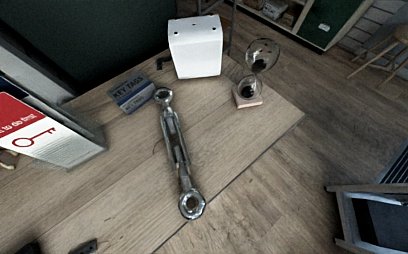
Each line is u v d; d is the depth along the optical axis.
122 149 0.385
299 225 1.028
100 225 0.311
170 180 0.343
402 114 1.353
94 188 0.345
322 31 1.560
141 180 0.347
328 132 1.318
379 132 1.291
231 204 1.110
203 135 0.389
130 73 0.509
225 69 0.491
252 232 1.026
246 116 0.407
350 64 1.658
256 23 2.104
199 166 0.354
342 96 1.477
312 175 1.167
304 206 1.077
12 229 0.317
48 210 0.330
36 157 0.305
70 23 0.436
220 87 0.458
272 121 0.396
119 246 0.293
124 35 0.548
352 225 0.893
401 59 1.471
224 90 0.452
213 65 0.421
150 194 0.332
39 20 0.394
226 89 0.453
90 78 0.581
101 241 0.298
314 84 1.563
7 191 0.354
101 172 0.361
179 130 0.371
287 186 1.142
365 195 0.958
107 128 0.416
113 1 0.461
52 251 0.296
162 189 0.335
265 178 1.177
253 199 1.116
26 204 0.338
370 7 1.435
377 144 1.245
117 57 0.589
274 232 1.019
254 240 1.006
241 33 2.022
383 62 1.576
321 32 1.572
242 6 2.158
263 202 1.104
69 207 0.330
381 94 1.461
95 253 0.290
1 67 0.361
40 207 0.334
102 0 0.444
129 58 0.622
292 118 0.396
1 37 0.361
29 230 0.314
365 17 1.498
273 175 1.184
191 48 0.365
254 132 0.385
